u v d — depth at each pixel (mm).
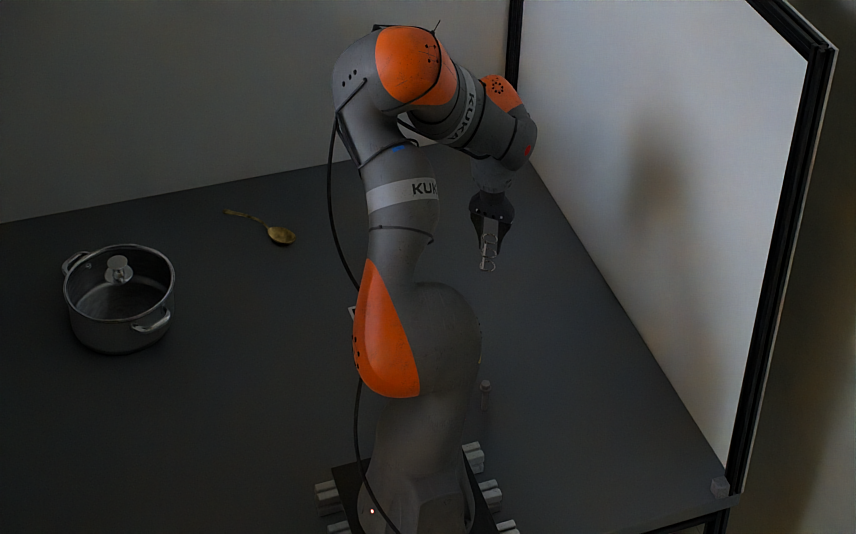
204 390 2776
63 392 2755
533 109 3415
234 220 3233
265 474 2604
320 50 3263
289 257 3132
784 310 2743
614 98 2931
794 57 2229
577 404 2794
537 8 3294
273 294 3025
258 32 3176
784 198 2271
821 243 2580
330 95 3339
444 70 2293
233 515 2521
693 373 2748
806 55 2145
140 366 2824
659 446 2712
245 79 3227
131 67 3102
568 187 3259
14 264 3066
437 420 2303
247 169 3359
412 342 2192
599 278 3124
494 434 2715
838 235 2523
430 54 2255
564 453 2684
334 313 2984
